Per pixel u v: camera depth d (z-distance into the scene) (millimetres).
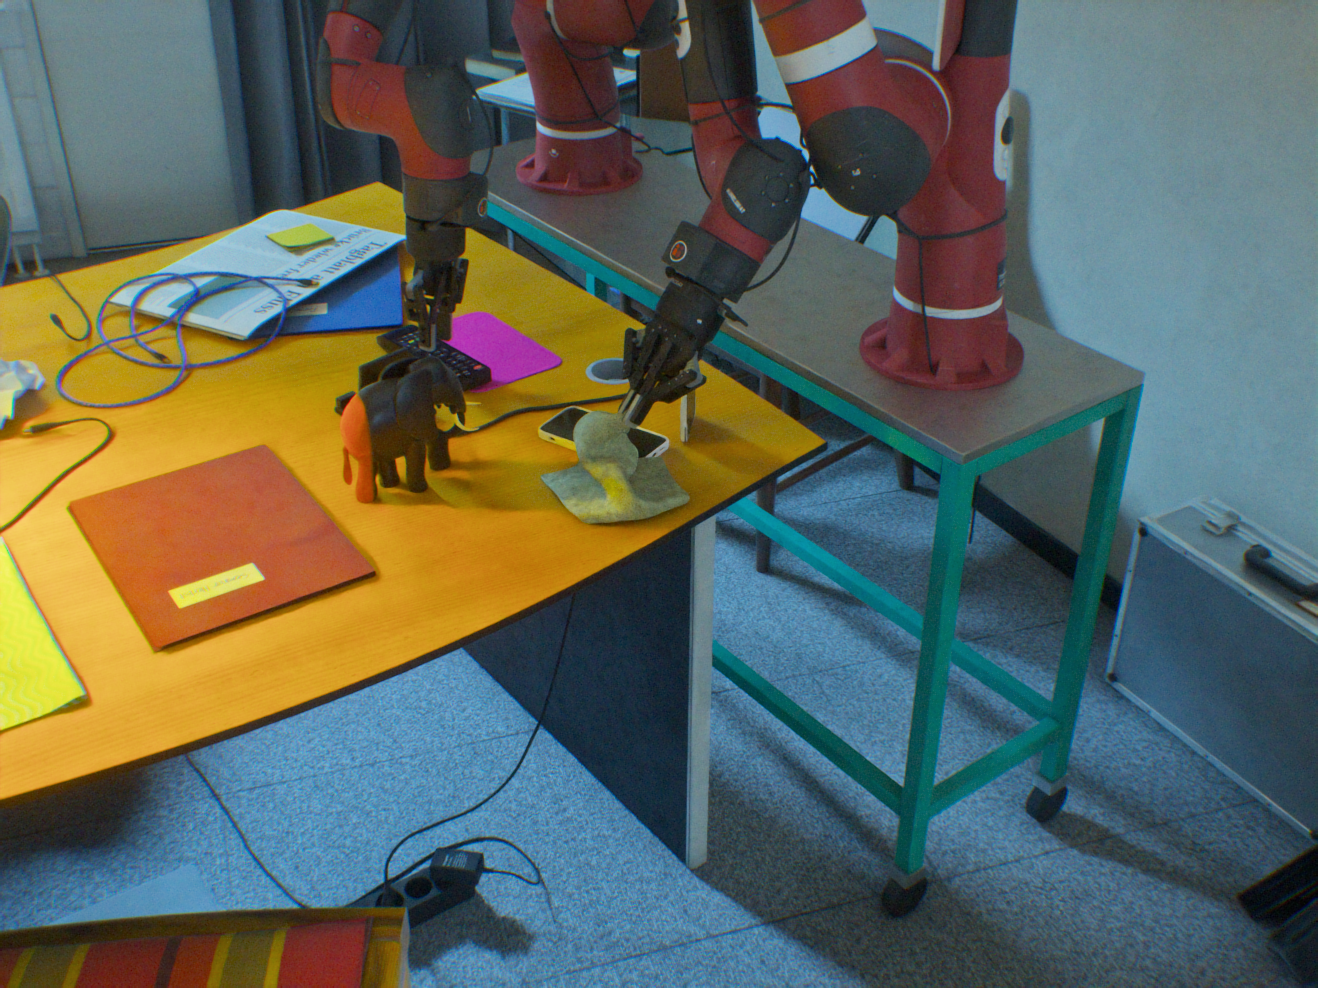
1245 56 2181
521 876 2189
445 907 2125
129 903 1974
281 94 3836
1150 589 2407
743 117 1723
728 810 2305
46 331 2044
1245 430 2369
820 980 2031
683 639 1988
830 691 2547
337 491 1700
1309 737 2195
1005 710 2506
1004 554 2897
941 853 2230
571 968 2047
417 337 1983
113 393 1895
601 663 2210
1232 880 2187
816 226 2279
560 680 2346
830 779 2364
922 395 1824
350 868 2201
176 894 1987
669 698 2074
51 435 1805
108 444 1787
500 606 1516
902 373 1851
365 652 1452
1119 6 2363
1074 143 2528
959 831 2269
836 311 2024
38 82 3834
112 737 1347
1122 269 2509
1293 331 2237
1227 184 2271
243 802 2316
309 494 1694
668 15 1690
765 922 2117
